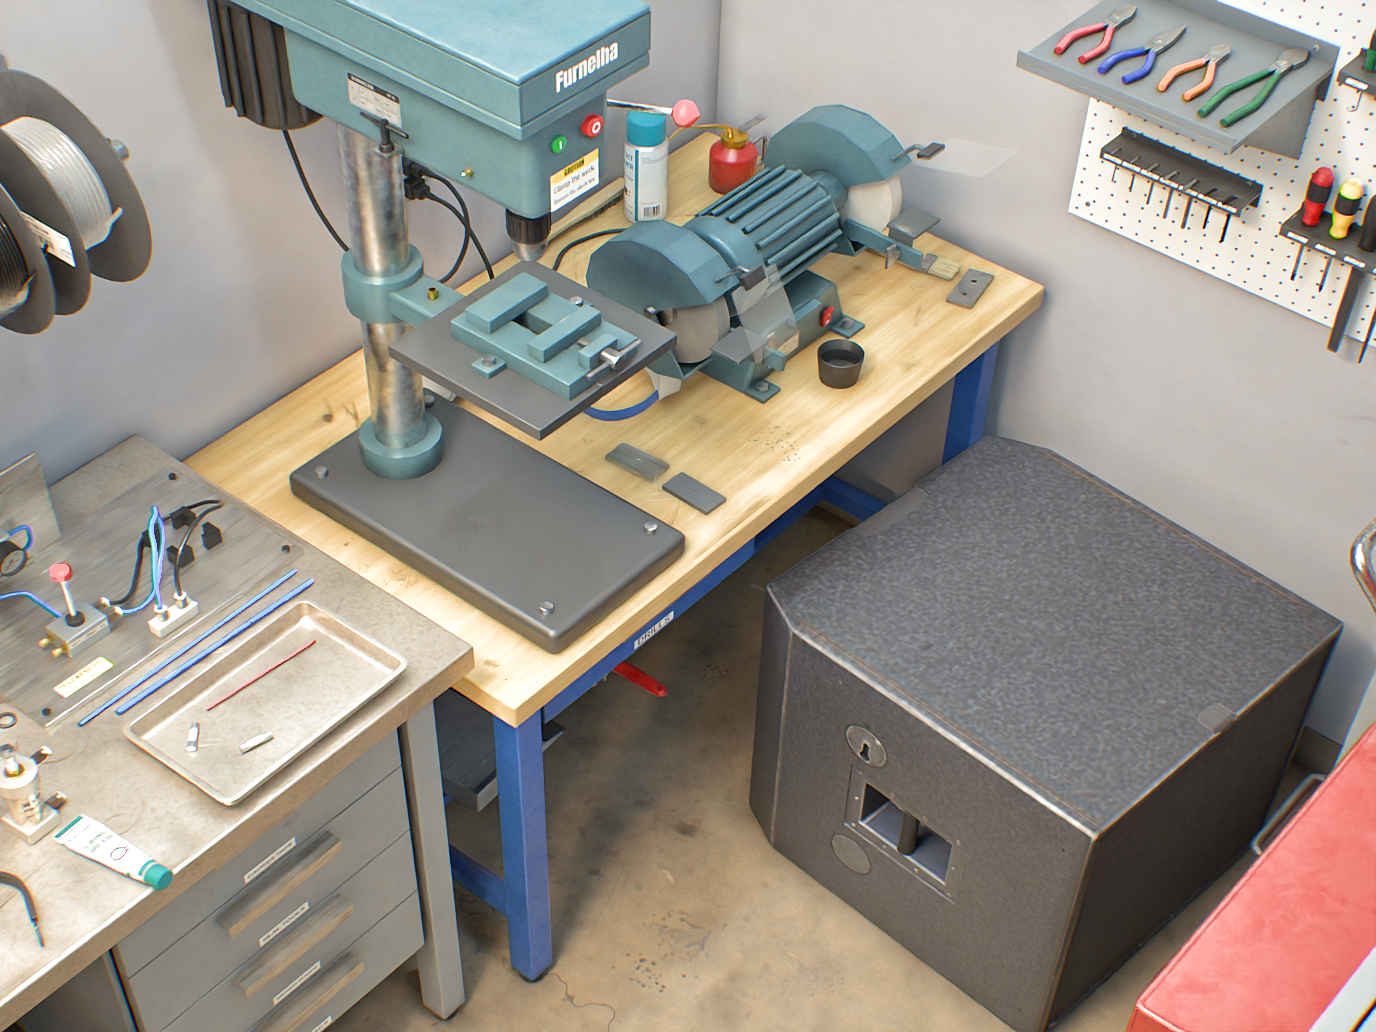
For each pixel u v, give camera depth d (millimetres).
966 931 3191
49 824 2397
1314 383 3140
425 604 2806
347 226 3015
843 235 3216
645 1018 3258
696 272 2875
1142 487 3497
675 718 3690
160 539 2679
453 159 2354
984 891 3093
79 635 2570
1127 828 2922
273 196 2863
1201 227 3079
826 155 3138
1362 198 2876
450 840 3490
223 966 2645
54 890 2349
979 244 3407
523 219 2417
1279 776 3385
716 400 3113
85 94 2516
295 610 2631
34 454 2612
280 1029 2796
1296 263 2971
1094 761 2915
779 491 2978
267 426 3048
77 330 2707
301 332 3058
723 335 2949
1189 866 3299
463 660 2623
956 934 3217
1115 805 2862
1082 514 3265
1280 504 3325
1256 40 2820
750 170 3450
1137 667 3041
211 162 2738
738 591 3912
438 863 2939
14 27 2385
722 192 3474
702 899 3419
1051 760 2915
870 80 3347
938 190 3394
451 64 2197
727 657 3794
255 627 2638
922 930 3284
